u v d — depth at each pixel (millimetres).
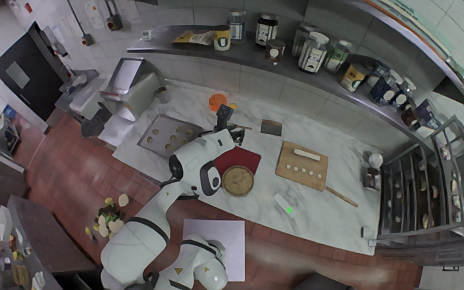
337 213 826
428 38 157
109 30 849
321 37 420
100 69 1394
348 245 738
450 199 337
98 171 1829
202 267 493
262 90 1031
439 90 323
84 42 914
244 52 618
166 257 1430
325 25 499
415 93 473
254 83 1003
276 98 1044
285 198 875
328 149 1014
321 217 821
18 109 1265
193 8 631
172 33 750
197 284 1321
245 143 1026
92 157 1922
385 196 909
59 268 715
